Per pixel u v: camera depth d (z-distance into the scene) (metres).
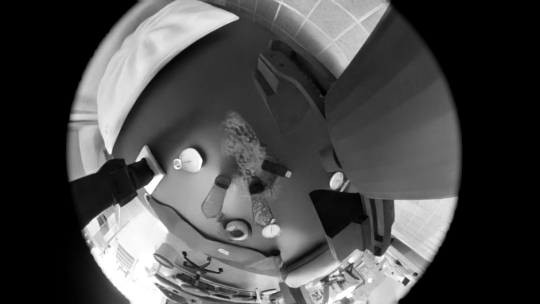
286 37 0.284
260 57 0.055
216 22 0.110
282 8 0.153
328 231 0.053
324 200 0.090
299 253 0.322
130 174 0.114
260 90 0.066
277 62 0.051
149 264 0.759
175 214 0.209
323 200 0.091
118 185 0.067
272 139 0.230
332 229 0.053
